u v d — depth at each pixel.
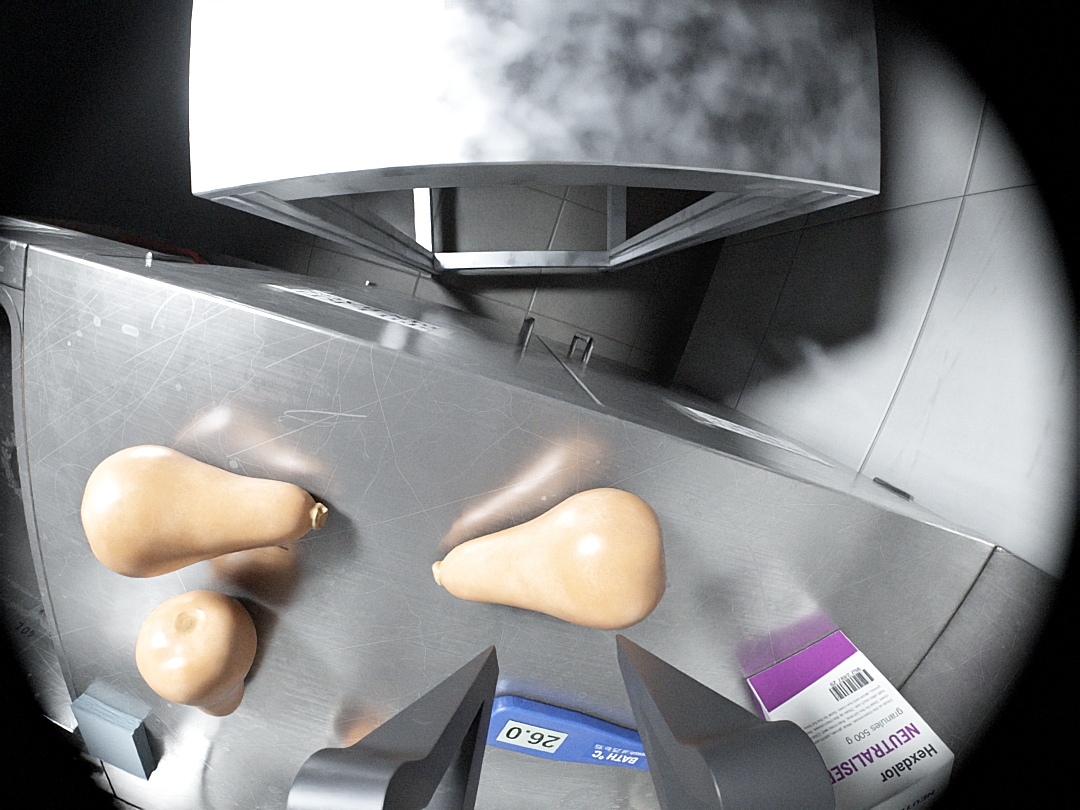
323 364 0.195
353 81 0.211
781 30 0.206
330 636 0.240
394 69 0.210
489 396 0.202
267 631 0.239
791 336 0.605
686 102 0.220
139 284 0.180
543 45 0.209
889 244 0.442
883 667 0.272
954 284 0.345
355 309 0.328
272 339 0.191
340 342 0.193
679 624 0.245
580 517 0.171
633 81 0.216
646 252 0.639
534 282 1.026
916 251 0.399
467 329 0.472
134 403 0.196
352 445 0.207
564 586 0.165
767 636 0.252
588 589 0.159
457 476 0.213
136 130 0.864
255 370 0.195
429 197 0.840
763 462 0.227
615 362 0.845
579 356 0.647
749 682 0.258
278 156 0.221
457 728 0.090
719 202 0.396
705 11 0.203
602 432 0.209
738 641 0.252
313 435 0.205
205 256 0.819
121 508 0.149
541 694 0.257
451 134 0.222
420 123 0.220
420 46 0.207
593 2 0.202
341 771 0.062
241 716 0.262
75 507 0.213
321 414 0.202
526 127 0.223
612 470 0.215
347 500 0.215
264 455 0.207
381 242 0.514
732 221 0.376
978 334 0.311
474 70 0.212
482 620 0.238
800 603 0.246
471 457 0.210
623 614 0.159
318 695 0.255
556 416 0.206
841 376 0.485
